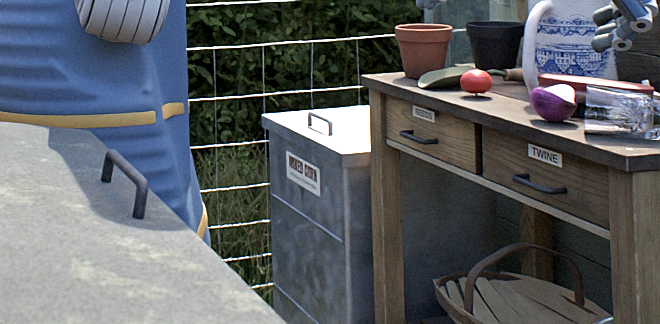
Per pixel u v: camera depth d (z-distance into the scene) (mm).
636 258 1440
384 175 2131
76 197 963
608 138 1522
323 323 2370
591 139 1516
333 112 2657
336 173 2249
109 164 1050
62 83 1471
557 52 1805
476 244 2325
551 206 1627
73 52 1476
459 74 2013
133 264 775
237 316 696
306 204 2423
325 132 2410
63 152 1176
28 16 1487
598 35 1397
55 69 1470
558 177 1602
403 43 2088
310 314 2440
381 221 2141
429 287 2294
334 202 2269
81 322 637
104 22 1362
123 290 711
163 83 1545
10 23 1502
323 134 2388
